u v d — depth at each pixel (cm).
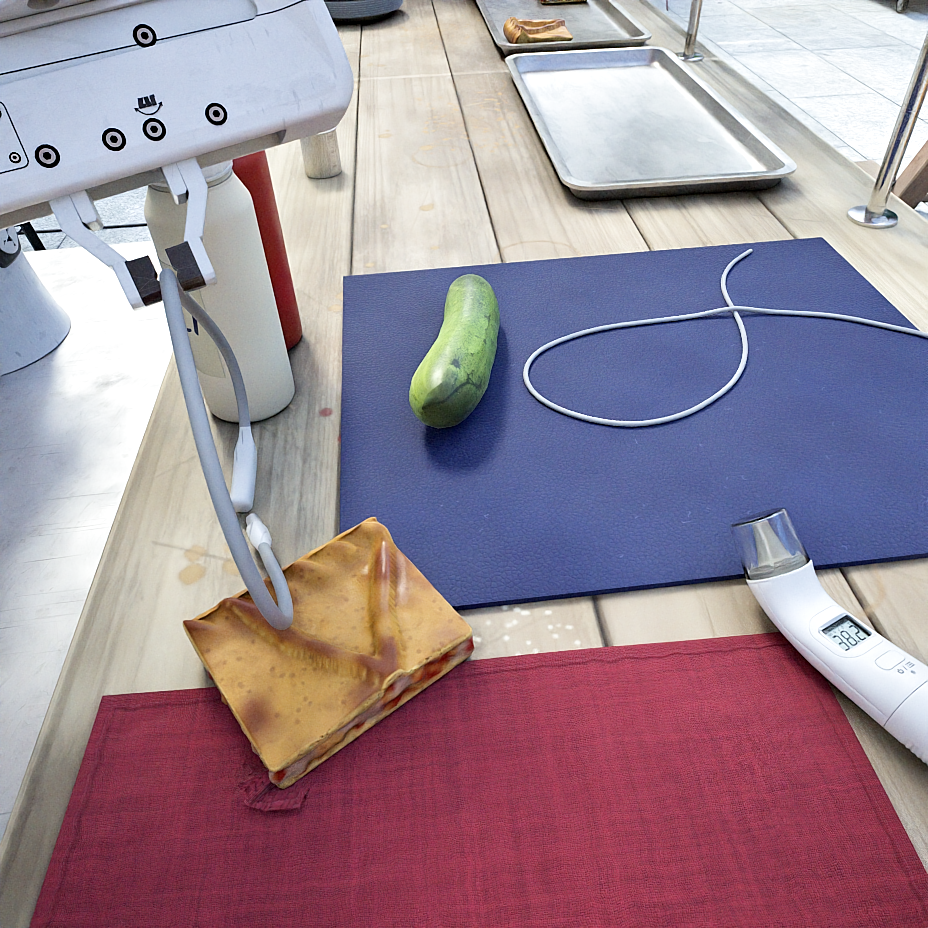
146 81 28.0
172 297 27.7
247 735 31.3
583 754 32.2
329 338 57.2
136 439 62.4
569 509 42.5
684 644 36.1
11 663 46.6
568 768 31.8
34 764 32.7
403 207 74.4
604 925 27.4
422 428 48.2
